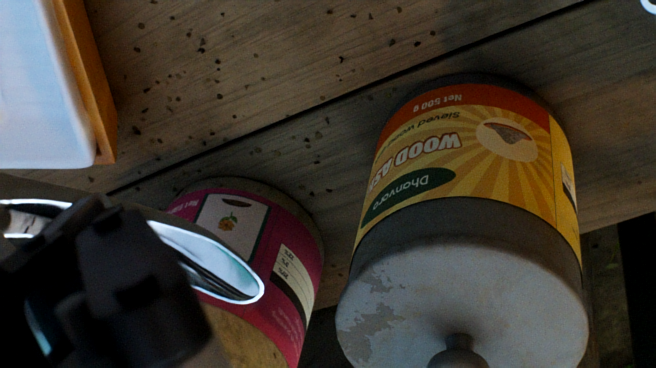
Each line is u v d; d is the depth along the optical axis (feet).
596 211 1.428
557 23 1.212
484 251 0.963
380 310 1.055
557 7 1.195
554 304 0.993
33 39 1.329
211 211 1.450
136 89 1.450
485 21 1.236
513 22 1.227
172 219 0.659
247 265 0.661
